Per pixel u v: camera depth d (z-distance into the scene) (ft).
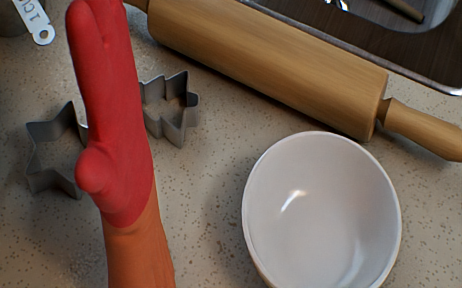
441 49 2.490
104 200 1.369
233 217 2.167
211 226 2.151
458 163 2.270
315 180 2.173
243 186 2.222
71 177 2.233
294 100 2.265
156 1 2.364
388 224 2.026
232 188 2.218
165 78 2.326
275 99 2.337
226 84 2.423
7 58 2.473
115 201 1.420
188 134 2.319
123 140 1.442
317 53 2.228
